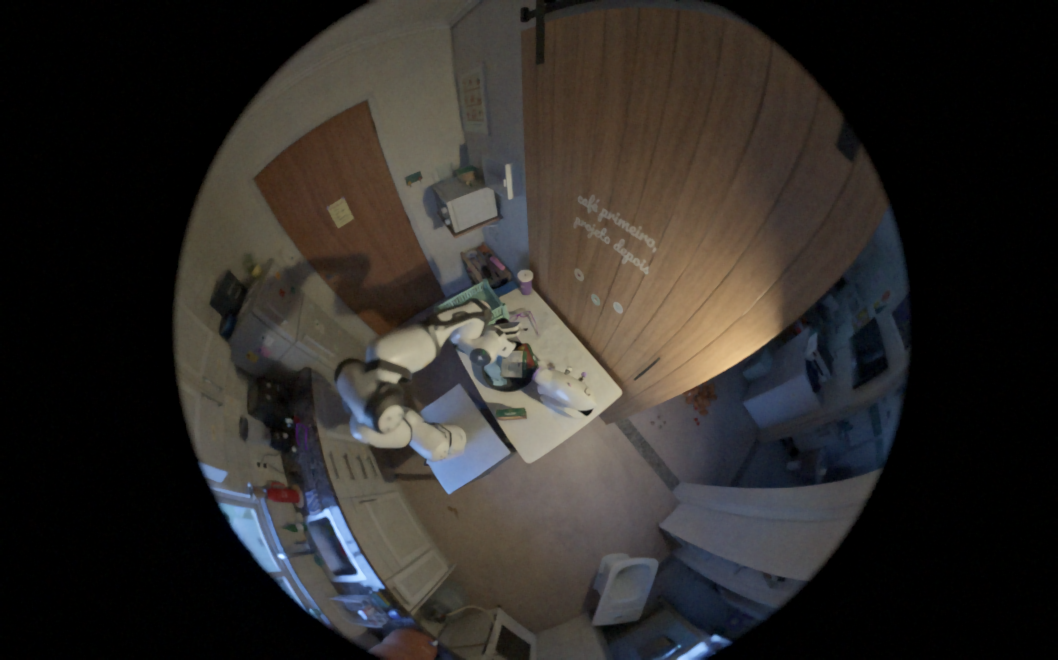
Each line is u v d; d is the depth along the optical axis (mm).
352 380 335
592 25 152
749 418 1552
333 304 1389
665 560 937
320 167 637
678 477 1369
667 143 312
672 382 731
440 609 492
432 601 534
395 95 613
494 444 903
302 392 837
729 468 1320
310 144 466
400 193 1207
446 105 877
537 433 966
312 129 400
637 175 434
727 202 287
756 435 1437
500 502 1331
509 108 673
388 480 1163
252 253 520
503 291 1814
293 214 681
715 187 290
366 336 1902
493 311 1054
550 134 557
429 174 1248
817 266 165
